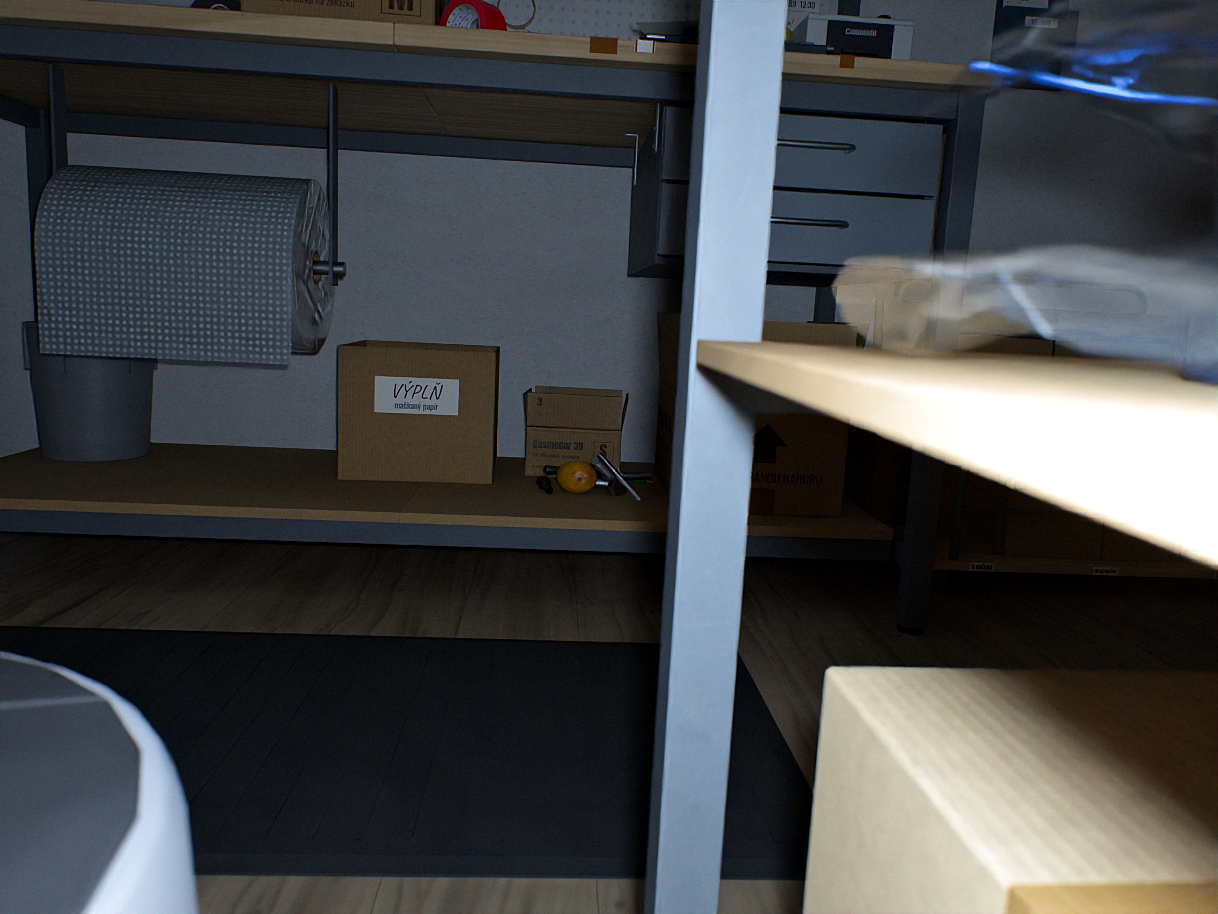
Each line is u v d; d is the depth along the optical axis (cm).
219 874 80.3
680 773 42.1
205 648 129.5
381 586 163.5
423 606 153.9
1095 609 172.0
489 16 146.8
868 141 141.1
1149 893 21.4
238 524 151.1
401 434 176.4
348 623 144.0
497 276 208.8
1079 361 34.6
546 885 81.2
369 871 81.7
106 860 17.6
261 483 169.3
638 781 99.1
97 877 17.1
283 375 209.5
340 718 110.2
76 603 146.6
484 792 95.2
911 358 28.1
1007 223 214.1
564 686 123.0
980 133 139.6
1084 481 9.7
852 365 21.2
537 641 139.7
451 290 208.7
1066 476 10.0
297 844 84.5
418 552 186.9
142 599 150.1
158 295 145.5
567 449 189.7
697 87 36.9
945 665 139.4
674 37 134.7
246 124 195.3
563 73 135.2
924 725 30.0
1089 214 215.0
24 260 201.9
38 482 160.3
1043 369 24.8
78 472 170.6
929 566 150.6
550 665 129.8
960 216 141.5
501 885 80.9
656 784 40.8
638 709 117.1
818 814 34.9
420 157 203.5
